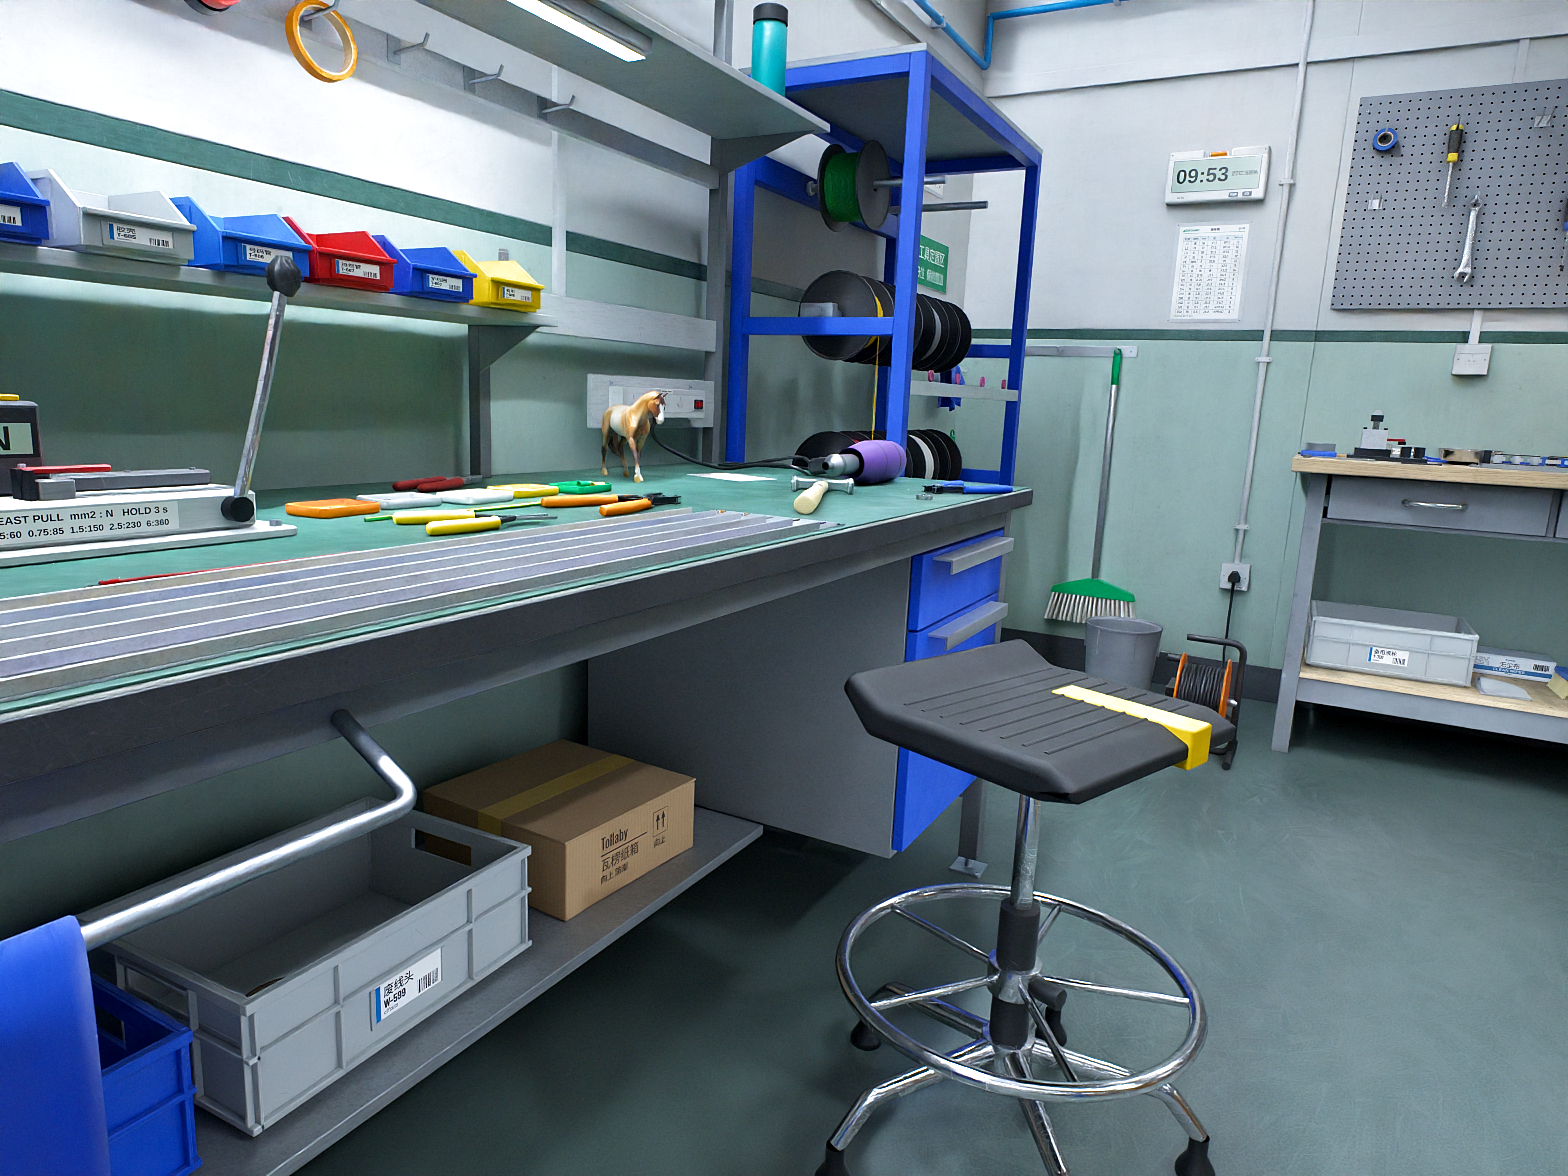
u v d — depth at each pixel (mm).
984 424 3728
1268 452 3275
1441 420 3031
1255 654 3382
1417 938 1864
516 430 1759
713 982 1628
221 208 1256
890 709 1158
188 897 477
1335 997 1661
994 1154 1280
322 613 630
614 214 1915
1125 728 1118
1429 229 2959
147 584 673
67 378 1129
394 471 1541
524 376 1760
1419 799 2556
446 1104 1326
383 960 1086
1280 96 3115
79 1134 433
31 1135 417
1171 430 3411
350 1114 1003
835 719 1645
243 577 695
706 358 2190
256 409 906
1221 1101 1397
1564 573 2937
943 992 1223
